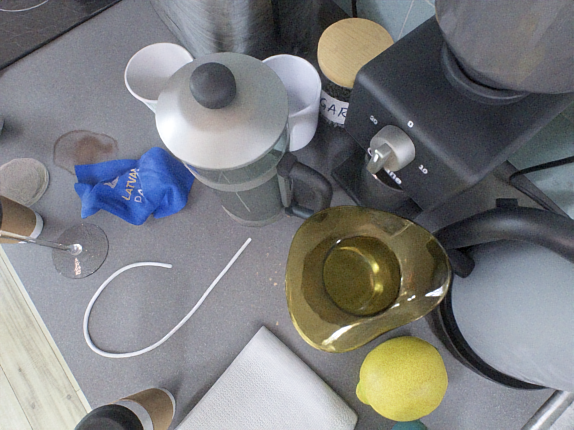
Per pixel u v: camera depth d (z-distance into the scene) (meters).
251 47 0.368
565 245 0.183
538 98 0.208
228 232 0.395
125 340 0.362
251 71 0.221
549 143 0.354
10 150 0.430
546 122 0.206
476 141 0.200
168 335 0.359
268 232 0.395
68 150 0.429
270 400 0.337
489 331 0.283
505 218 0.202
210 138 0.207
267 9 0.339
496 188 0.407
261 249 0.389
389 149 0.211
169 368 0.354
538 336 0.231
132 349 0.359
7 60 0.463
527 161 0.392
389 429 0.335
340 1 0.480
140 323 0.367
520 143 0.201
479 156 0.197
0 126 0.423
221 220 0.400
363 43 0.337
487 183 0.409
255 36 0.358
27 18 0.484
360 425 0.336
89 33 0.483
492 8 0.179
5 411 1.154
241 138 0.209
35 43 0.471
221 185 0.248
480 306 0.291
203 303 0.372
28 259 0.389
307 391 0.332
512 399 0.341
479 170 0.195
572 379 0.224
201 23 0.339
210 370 0.353
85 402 1.159
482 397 0.342
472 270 0.316
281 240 0.392
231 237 0.393
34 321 1.238
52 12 0.487
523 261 0.257
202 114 0.207
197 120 0.207
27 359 1.201
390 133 0.215
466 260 0.316
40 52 0.474
